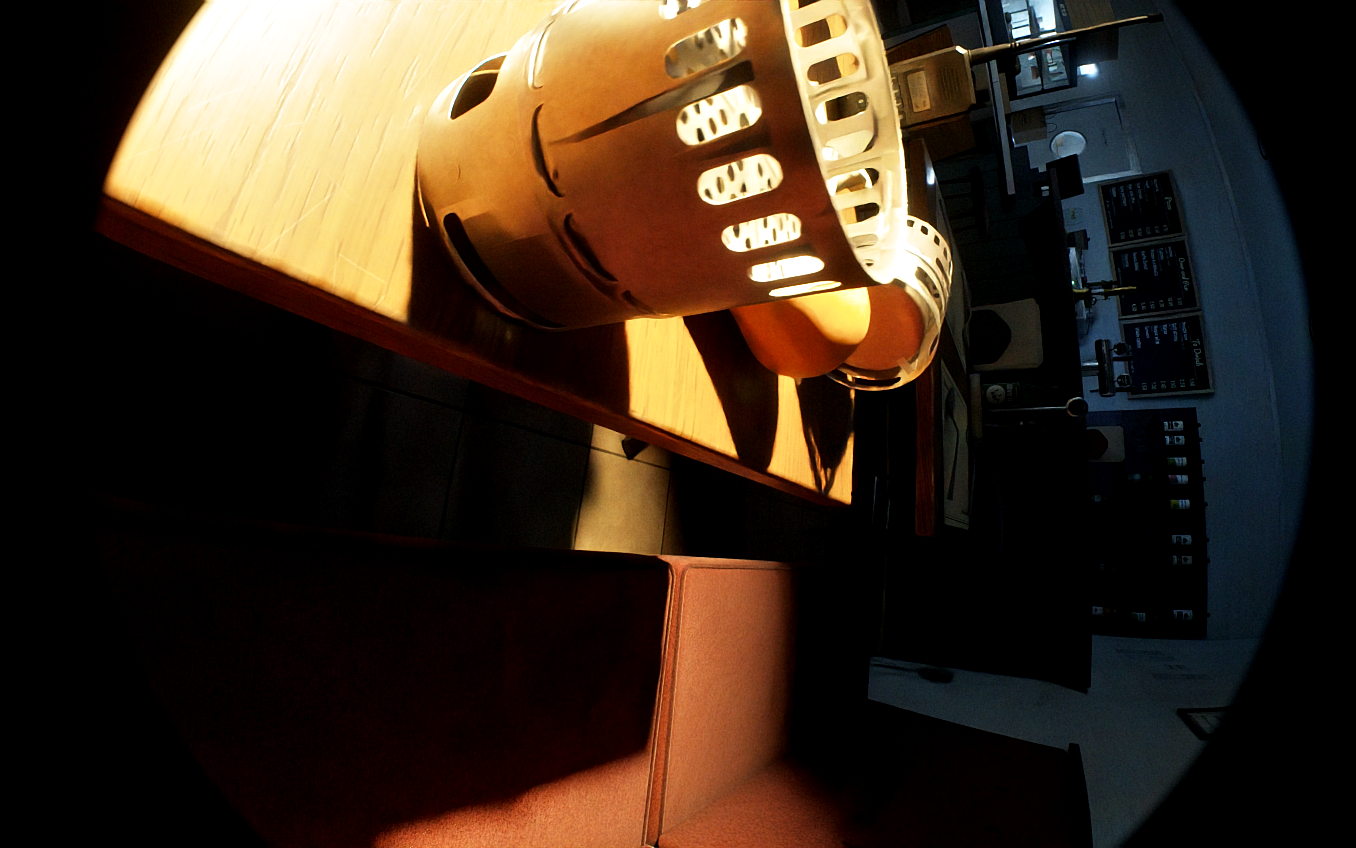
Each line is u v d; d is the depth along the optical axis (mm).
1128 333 4448
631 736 637
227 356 665
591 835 566
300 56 113
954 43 2041
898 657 2749
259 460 694
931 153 1539
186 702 278
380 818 376
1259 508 3570
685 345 247
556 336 181
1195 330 4102
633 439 1340
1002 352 1320
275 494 709
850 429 452
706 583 798
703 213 105
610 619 620
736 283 121
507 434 1060
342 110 123
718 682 812
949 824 786
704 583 794
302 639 350
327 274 120
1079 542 2340
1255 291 3891
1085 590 2155
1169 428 3993
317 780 342
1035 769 1046
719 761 803
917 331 337
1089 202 4918
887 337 349
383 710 393
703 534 1643
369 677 387
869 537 2914
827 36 475
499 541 1029
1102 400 4460
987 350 1340
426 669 428
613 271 126
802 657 1091
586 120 105
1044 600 2391
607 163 107
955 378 1073
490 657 482
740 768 857
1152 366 4266
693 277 122
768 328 257
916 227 374
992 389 1312
